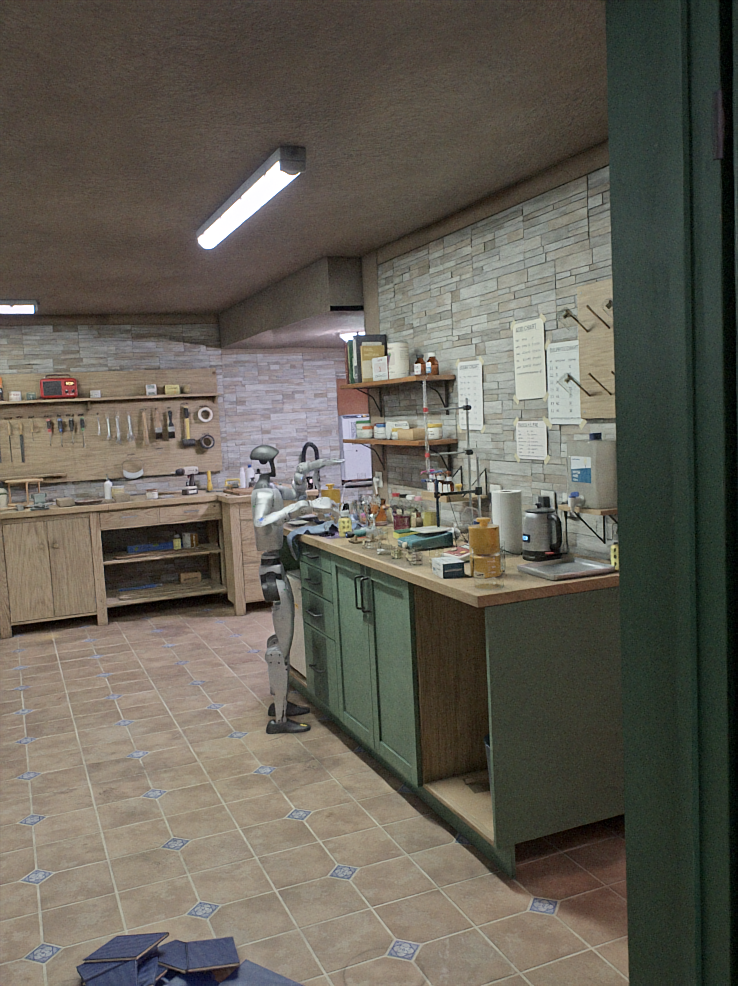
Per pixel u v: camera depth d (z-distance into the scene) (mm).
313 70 2147
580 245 3030
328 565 3774
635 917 1371
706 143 1106
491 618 2582
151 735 4061
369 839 2972
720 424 1124
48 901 2687
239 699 4514
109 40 1920
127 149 2694
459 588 2671
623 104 1241
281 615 3937
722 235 1098
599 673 2751
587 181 2966
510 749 2640
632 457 1287
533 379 3349
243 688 4693
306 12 1835
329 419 7503
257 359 7222
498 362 3587
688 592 1186
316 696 4084
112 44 1941
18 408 6498
